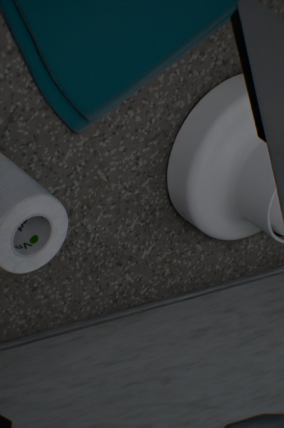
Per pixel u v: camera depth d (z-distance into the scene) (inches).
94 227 26.61
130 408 25.29
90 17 23.08
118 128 25.58
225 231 27.88
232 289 30.77
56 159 24.87
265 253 31.23
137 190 26.91
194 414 25.45
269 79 4.13
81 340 27.43
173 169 26.89
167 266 28.91
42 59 23.02
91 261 27.09
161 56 24.71
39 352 26.70
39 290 26.46
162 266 28.79
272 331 29.14
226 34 26.29
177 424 25.03
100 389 25.76
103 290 27.84
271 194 25.60
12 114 23.53
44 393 25.30
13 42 22.69
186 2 24.53
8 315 26.22
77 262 26.81
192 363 27.27
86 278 27.26
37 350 26.76
